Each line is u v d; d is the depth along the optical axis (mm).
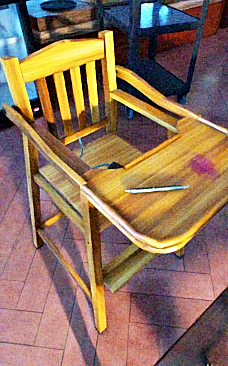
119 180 574
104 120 976
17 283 1191
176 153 640
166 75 2304
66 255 1290
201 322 390
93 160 940
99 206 523
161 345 1019
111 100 936
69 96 2437
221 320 392
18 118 665
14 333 1047
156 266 1249
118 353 1000
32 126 750
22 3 1618
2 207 1504
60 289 1172
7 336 1040
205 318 394
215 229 1398
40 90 747
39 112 2171
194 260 1271
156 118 785
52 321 1079
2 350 1006
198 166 605
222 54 3179
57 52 715
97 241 745
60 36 2292
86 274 1221
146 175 585
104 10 2013
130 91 1943
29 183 958
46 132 729
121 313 1101
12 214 1468
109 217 507
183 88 2133
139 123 2117
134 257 919
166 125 766
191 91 2505
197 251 1306
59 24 2242
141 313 1101
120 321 1079
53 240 1350
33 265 1253
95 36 2547
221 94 2462
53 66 730
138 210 515
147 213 510
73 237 1363
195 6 3131
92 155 959
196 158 626
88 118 2170
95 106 916
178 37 3296
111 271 883
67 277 1211
